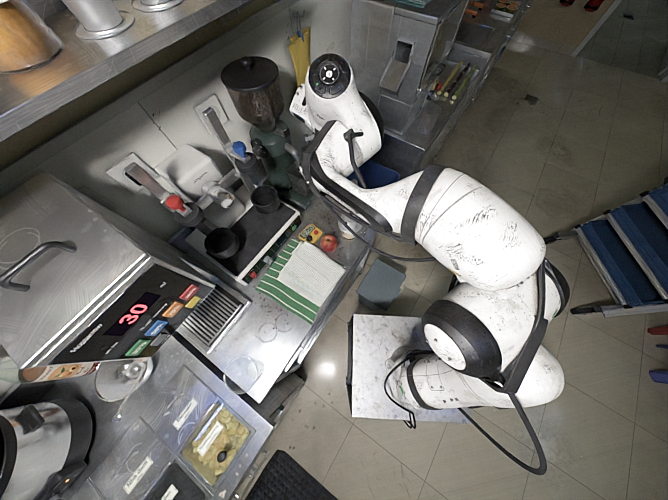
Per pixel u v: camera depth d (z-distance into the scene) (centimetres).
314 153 38.0
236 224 79.0
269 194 75.8
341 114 35.5
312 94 33.8
